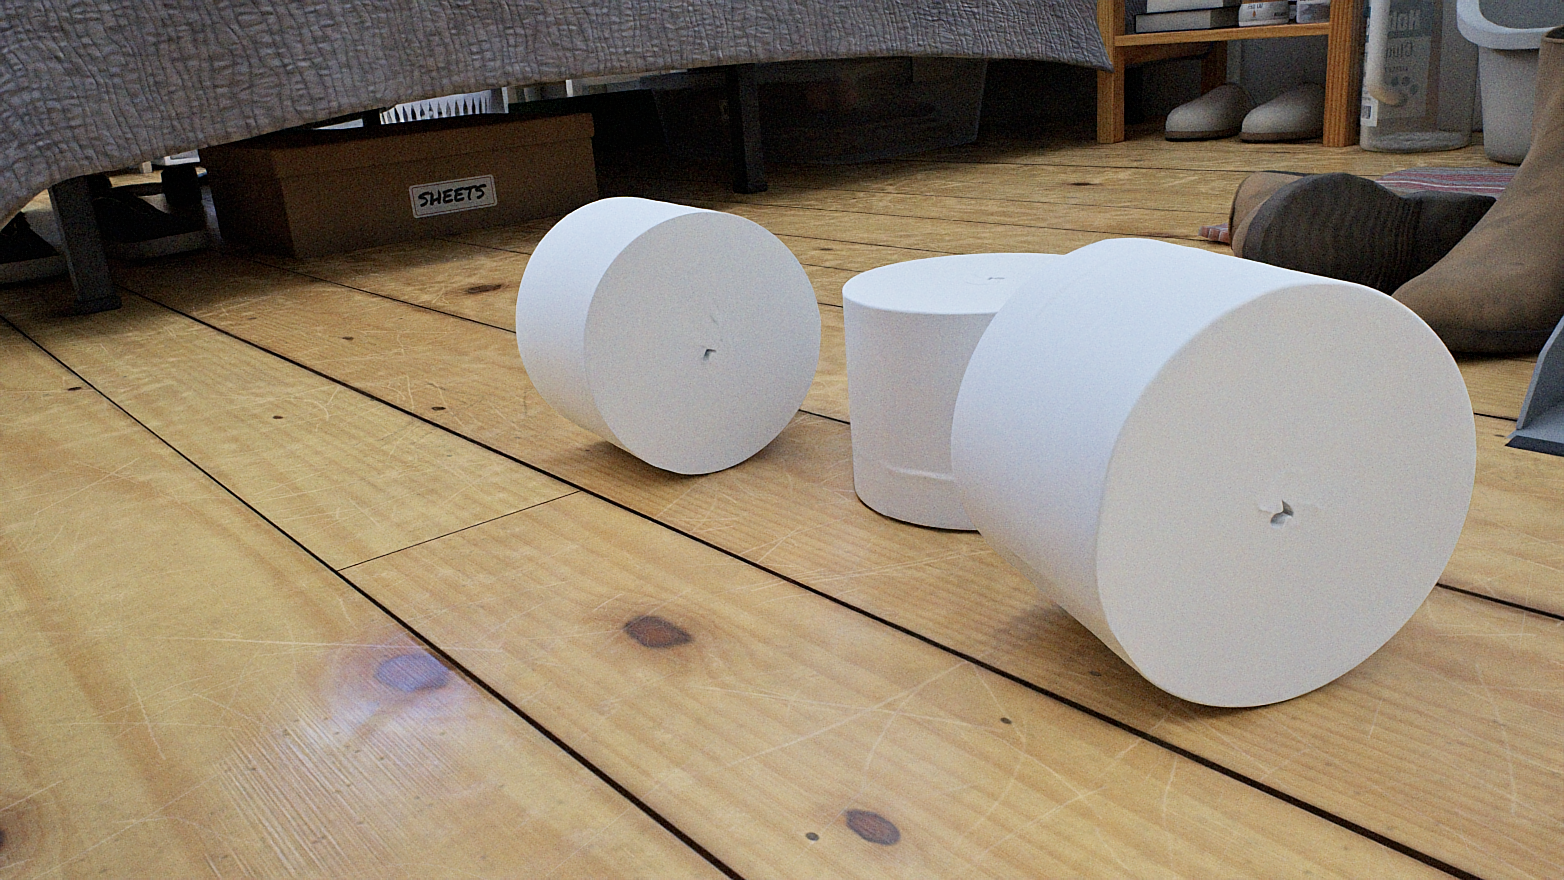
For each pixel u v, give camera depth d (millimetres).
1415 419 365
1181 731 373
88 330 1150
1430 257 856
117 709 441
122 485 691
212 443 756
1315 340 346
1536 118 772
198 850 356
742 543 539
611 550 544
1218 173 1537
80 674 470
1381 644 387
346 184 1494
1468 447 374
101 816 377
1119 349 353
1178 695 368
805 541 535
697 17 1495
